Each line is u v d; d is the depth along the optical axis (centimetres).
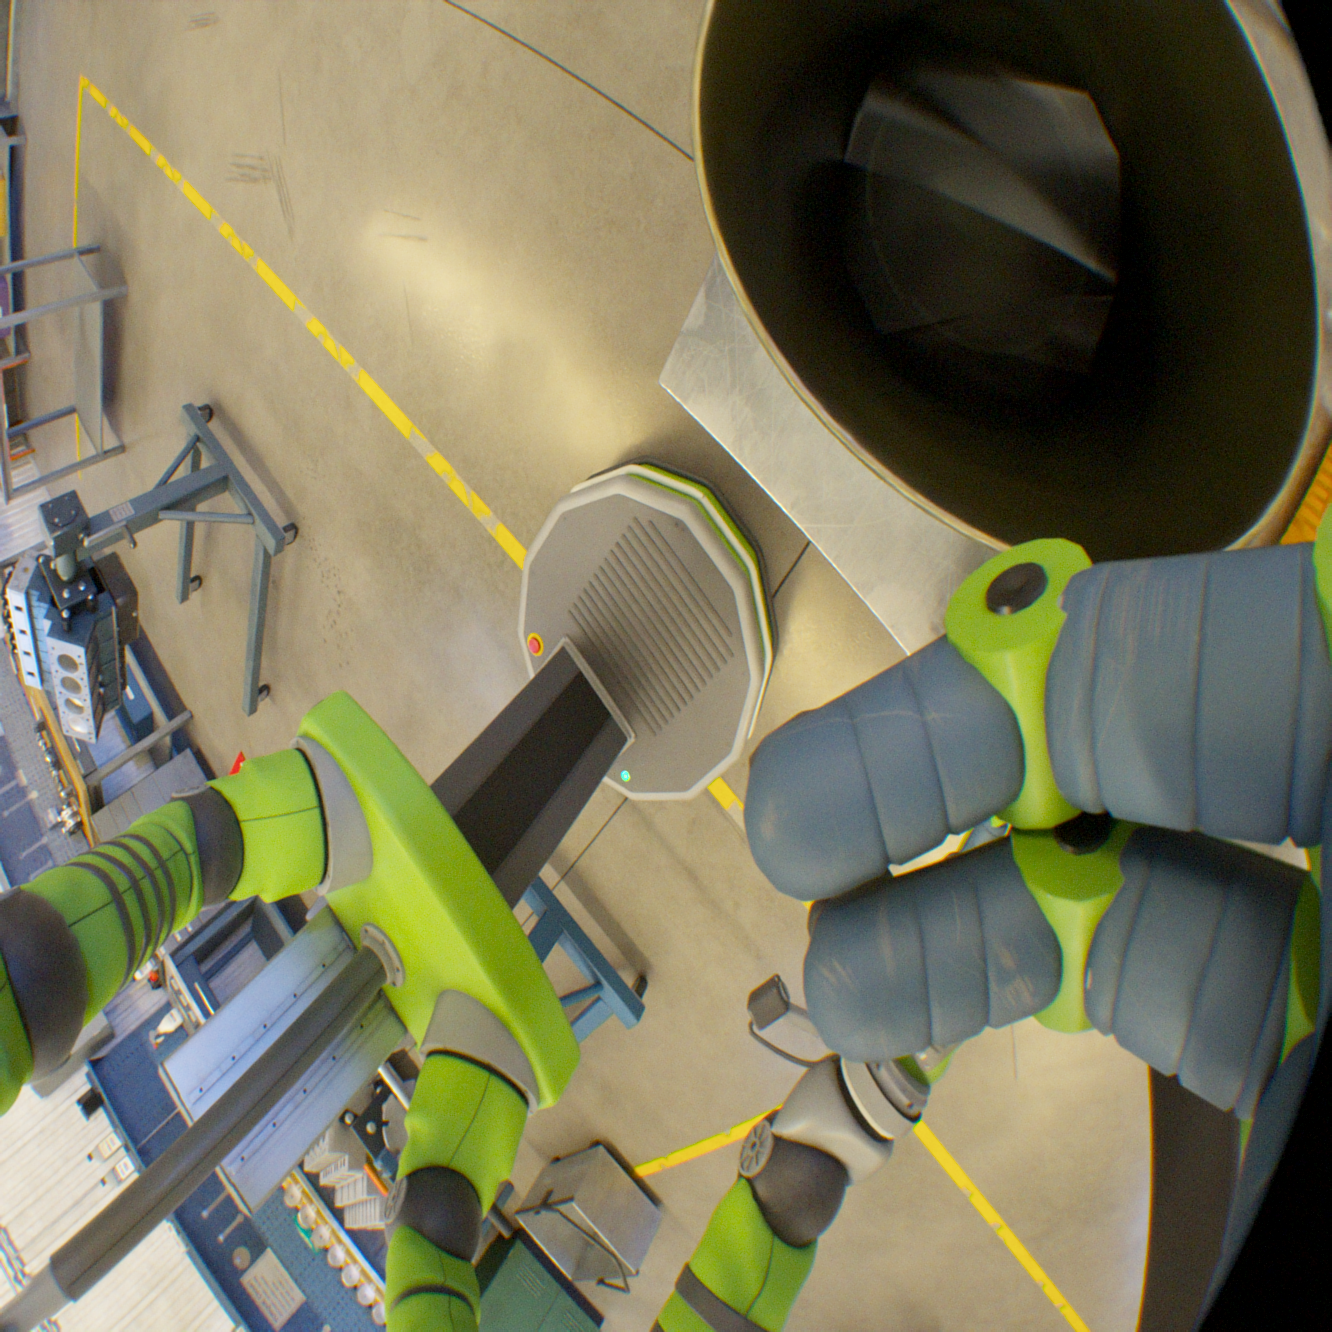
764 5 19.9
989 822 24.8
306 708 297.8
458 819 112.6
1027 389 25.7
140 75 255.9
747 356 48.0
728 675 123.5
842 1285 169.1
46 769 409.6
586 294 148.9
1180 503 13.5
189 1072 73.3
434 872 73.5
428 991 80.9
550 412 165.5
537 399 167.1
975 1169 124.0
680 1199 218.6
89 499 456.4
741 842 160.1
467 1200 61.0
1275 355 8.5
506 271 161.9
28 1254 240.7
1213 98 8.7
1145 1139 79.3
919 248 29.8
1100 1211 89.7
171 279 280.0
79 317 332.8
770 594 128.7
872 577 45.4
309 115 192.0
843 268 32.1
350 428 220.8
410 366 194.0
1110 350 22.1
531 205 151.3
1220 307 12.3
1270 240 7.6
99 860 46.5
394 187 178.0
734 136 22.2
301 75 189.2
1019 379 26.1
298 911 385.6
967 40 23.0
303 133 196.1
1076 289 23.9
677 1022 193.5
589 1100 239.1
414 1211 59.0
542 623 153.3
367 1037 86.9
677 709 133.9
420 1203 59.6
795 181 27.3
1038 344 25.6
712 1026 183.5
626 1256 209.0
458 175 162.6
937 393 28.0
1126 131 17.1
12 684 432.3
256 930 397.8
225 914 346.2
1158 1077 24.6
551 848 118.5
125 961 43.1
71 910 39.6
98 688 239.5
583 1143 252.0
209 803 71.5
